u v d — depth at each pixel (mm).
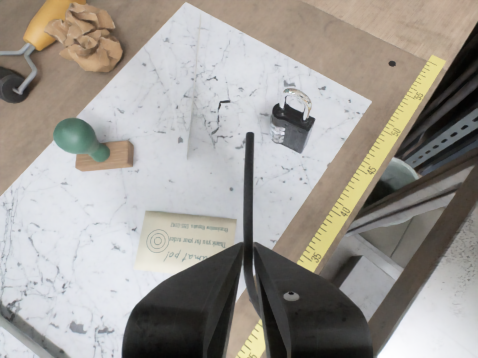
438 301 220
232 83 303
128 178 278
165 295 76
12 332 231
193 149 283
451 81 794
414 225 1020
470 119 624
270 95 296
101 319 242
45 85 318
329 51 308
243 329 233
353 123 280
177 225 261
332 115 284
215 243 254
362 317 67
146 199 271
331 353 64
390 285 738
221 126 289
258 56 311
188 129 290
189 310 68
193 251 253
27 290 253
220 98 298
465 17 310
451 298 220
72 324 242
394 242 1007
